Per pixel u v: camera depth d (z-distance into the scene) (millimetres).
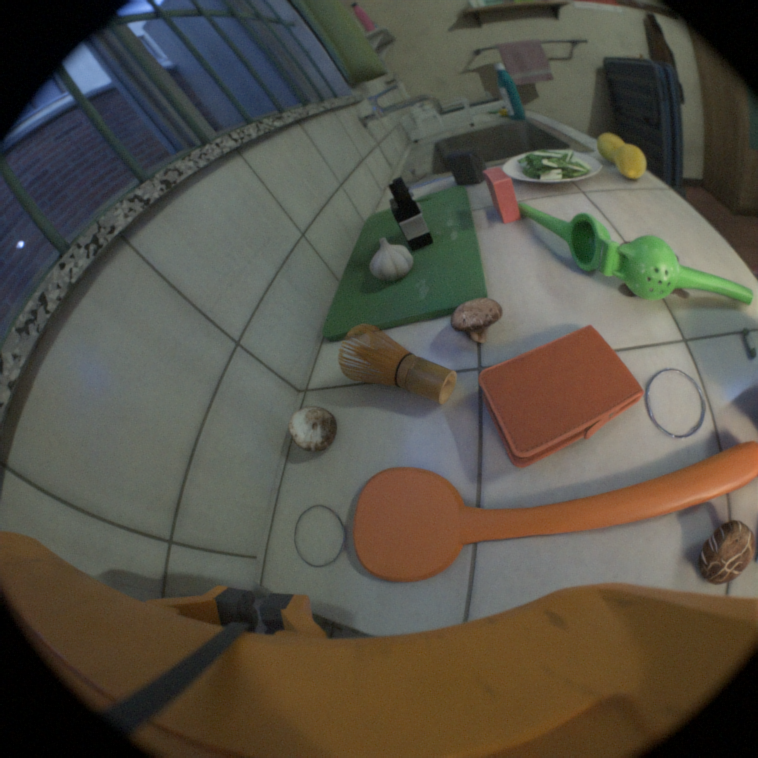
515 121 664
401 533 175
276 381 296
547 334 222
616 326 193
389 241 413
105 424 124
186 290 200
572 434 152
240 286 258
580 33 488
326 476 245
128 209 124
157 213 162
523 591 130
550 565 132
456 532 164
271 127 266
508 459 185
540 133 569
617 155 261
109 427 127
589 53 601
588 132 1143
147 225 155
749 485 69
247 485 238
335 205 438
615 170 305
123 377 143
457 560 161
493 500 174
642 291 170
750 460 69
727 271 139
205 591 159
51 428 81
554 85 933
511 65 827
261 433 266
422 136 855
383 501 193
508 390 184
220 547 191
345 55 434
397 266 320
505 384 187
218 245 231
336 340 347
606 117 978
